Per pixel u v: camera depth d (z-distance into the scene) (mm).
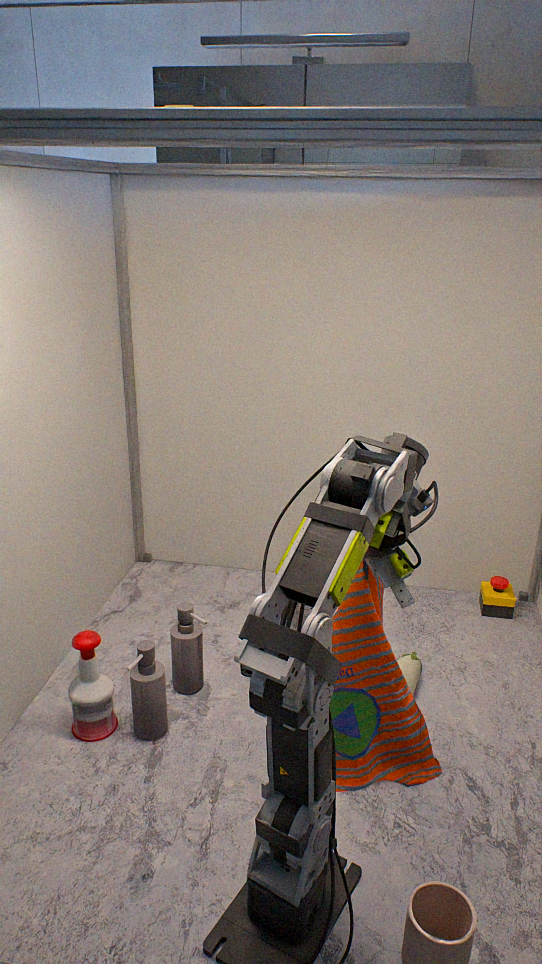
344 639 1100
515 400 1504
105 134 485
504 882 978
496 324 1453
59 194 1252
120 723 1257
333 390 1566
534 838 1045
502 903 948
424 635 1523
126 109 476
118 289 1545
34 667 1305
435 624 1563
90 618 1547
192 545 1781
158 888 961
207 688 1349
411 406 1549
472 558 1659
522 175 1326
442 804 1101
